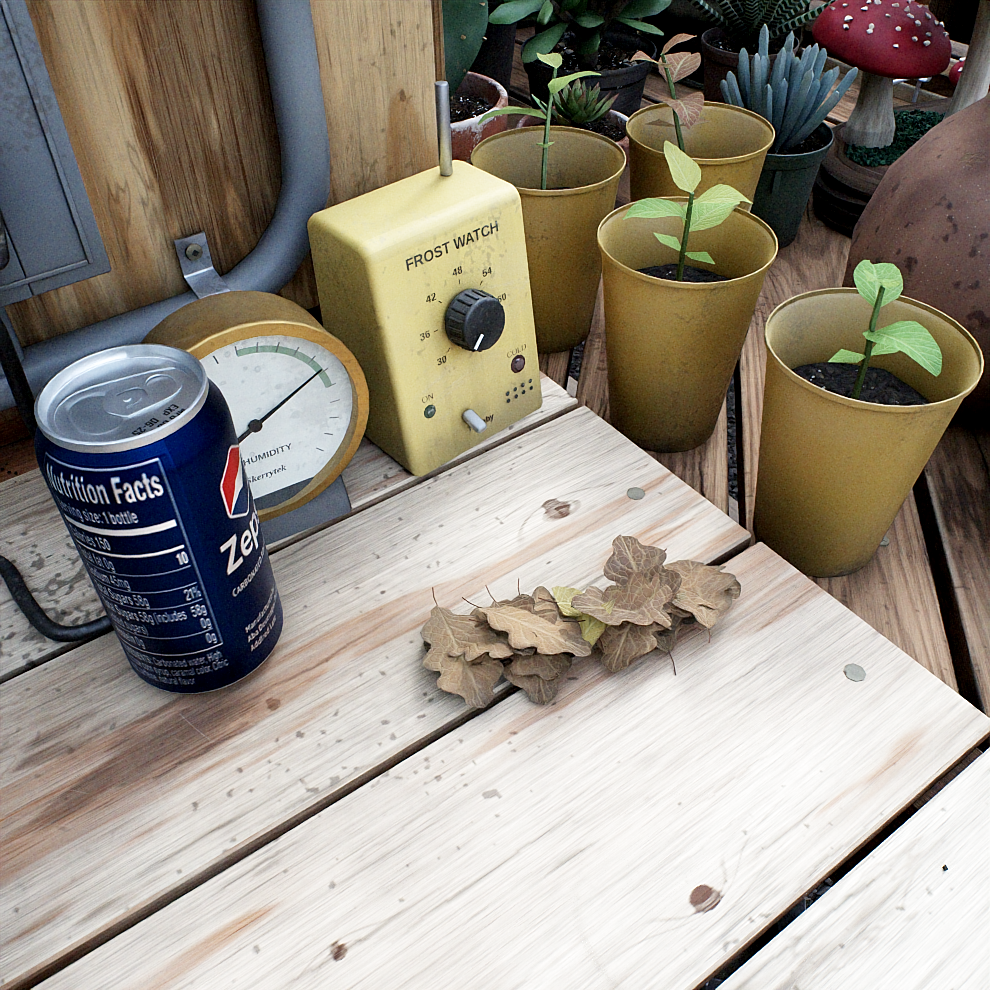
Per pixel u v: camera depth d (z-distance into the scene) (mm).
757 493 443
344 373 379
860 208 655
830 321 422
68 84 354
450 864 300
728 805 313
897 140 690
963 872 295
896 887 292
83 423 280
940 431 377
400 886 295
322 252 397
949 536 457
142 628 317
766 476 423
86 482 272
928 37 619
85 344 395
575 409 472
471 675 345
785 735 333
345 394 392
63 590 388
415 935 284
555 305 547
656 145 585
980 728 333
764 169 615
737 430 540
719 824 309
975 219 445
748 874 296
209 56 378
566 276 533
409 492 428
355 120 433
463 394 433
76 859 303
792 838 305
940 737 331
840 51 626
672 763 325
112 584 303
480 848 304
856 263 512
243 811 315
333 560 398
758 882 294
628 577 365
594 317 604
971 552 450
